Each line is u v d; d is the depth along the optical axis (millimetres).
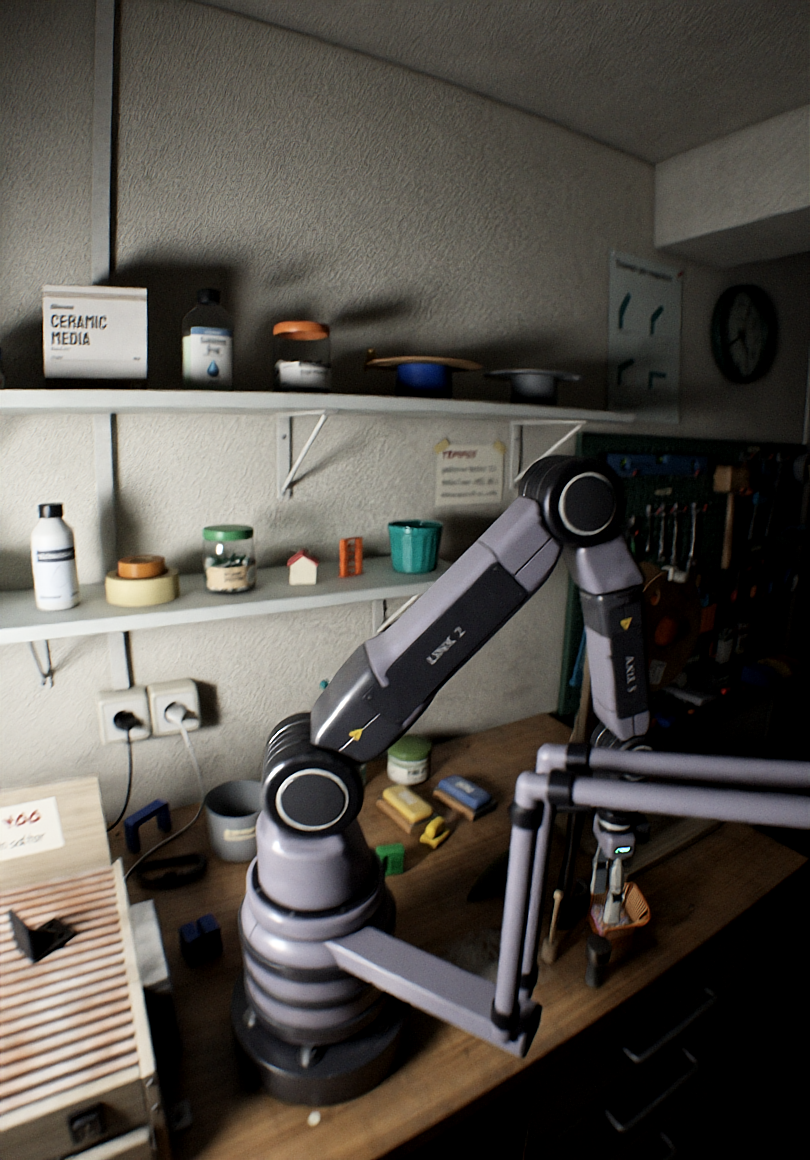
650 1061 774
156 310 907
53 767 926
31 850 636
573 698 1488
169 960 685
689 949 703
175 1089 525
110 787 978
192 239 914
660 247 1432
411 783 1119
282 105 943
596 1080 703
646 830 613
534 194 1228
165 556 975
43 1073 425
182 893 806
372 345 1100
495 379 1247
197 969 675
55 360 704
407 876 864
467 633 524
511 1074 551
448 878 859
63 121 791
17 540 857
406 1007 589
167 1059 542
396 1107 517
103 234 835
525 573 524
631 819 599
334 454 1097
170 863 864
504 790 1101
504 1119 623
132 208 861
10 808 620
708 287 1565
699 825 939
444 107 1092
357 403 834
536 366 1296
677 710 1688
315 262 1021
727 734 1980
